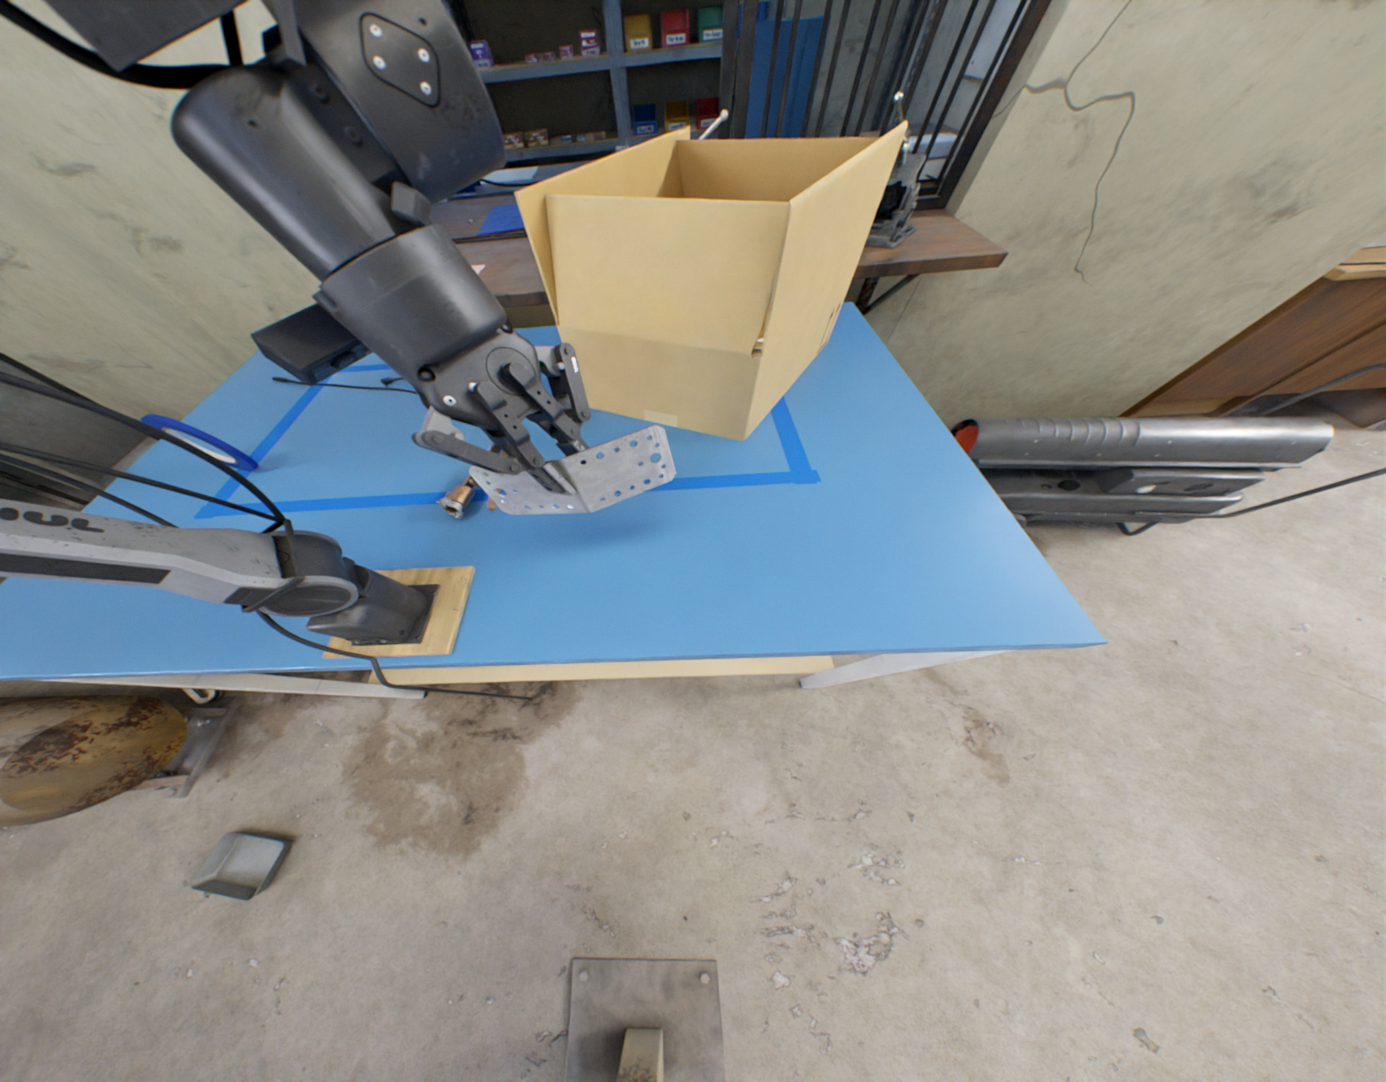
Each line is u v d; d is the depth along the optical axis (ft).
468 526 1.668
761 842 3.232
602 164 1.445
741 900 3.033
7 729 2.655
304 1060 2.716
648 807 3.430
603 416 2.054
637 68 7.833
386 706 4.118
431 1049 2.703
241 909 3.223
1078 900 2.899
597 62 7.102
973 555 1.408
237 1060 2.739
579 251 1.408
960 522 1.496
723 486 1.696
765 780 3.484
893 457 1.724
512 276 2.778
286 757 3.893
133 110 2.287
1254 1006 2.554
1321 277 3.530
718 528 1.564
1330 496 4.784
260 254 3.007
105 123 2.335
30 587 1.647
